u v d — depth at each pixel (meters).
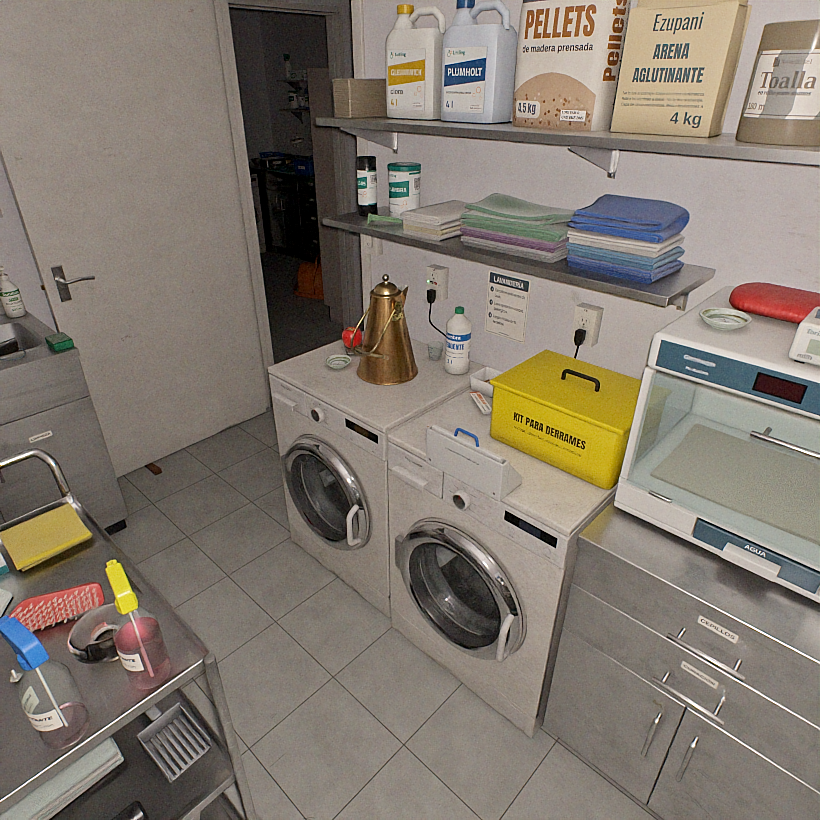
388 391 1.905
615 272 1.404
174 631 1.094
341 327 4.636
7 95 2.062
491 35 1.465
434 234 1.713
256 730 1.781
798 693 1.088
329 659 1.998
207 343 3.004
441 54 1.630
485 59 1.492
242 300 3.071
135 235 2.552
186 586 2.284
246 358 3.219
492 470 1.384
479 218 1.580
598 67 1.306
